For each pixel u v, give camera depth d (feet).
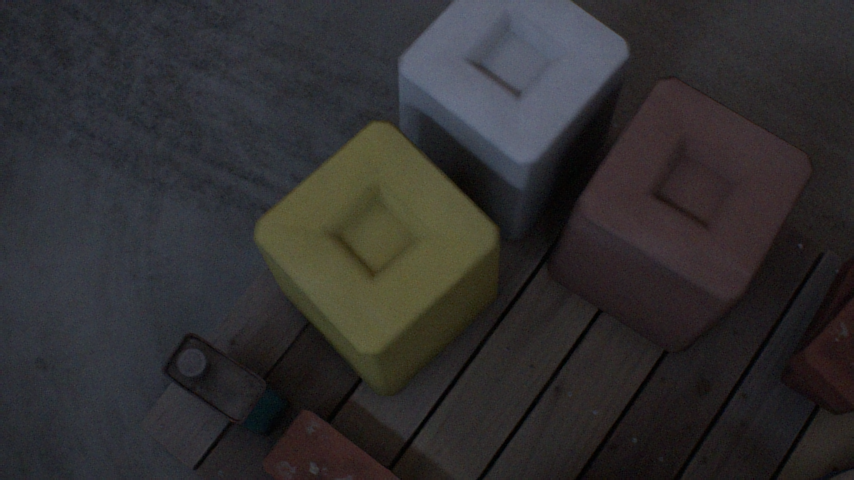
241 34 5.060
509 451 4.006
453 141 3.735
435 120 3.694
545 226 4.289
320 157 4.843
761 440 3.988
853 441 3.974
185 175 4.835
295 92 4.952
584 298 4.155
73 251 4.734
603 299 4.015
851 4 5.015
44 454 4.446
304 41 5.037
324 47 5.023
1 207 4.814
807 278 4.294
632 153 3.435
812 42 4.955
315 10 5.089
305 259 3.354
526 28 3.627
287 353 4.503
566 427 4.028
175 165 4.853
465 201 3.400
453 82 3.536
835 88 4.876
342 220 3.429
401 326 3.278
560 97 3.507
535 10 3.614
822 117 4.831
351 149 3.470
